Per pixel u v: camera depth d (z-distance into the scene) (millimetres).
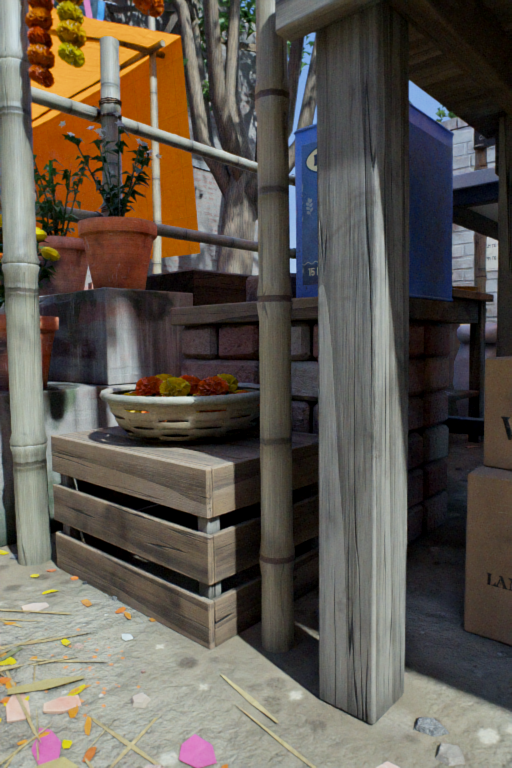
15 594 858
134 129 2244
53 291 1548
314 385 956
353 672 563
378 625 548
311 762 505
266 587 688
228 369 1096
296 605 815
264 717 569
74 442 890
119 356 1242
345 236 535
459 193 1180
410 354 1010
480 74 648
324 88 539
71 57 802
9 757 509
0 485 1052
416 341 1021
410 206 958
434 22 539
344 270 538
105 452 830
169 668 659
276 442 668
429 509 1095
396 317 547
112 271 1335
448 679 628
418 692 605
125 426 849
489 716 563
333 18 515
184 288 1554
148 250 1386
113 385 1236
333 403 558
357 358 535
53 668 659
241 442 860
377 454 531
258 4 637
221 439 864
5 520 1062
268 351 662
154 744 532
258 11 638
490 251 3700
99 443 866
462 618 767
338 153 533
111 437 920
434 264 1040
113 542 833
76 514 902
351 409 544
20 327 931
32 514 961
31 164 931
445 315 1083
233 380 916
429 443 1082
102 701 597
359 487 543
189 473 701
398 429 561
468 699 591
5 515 1061
